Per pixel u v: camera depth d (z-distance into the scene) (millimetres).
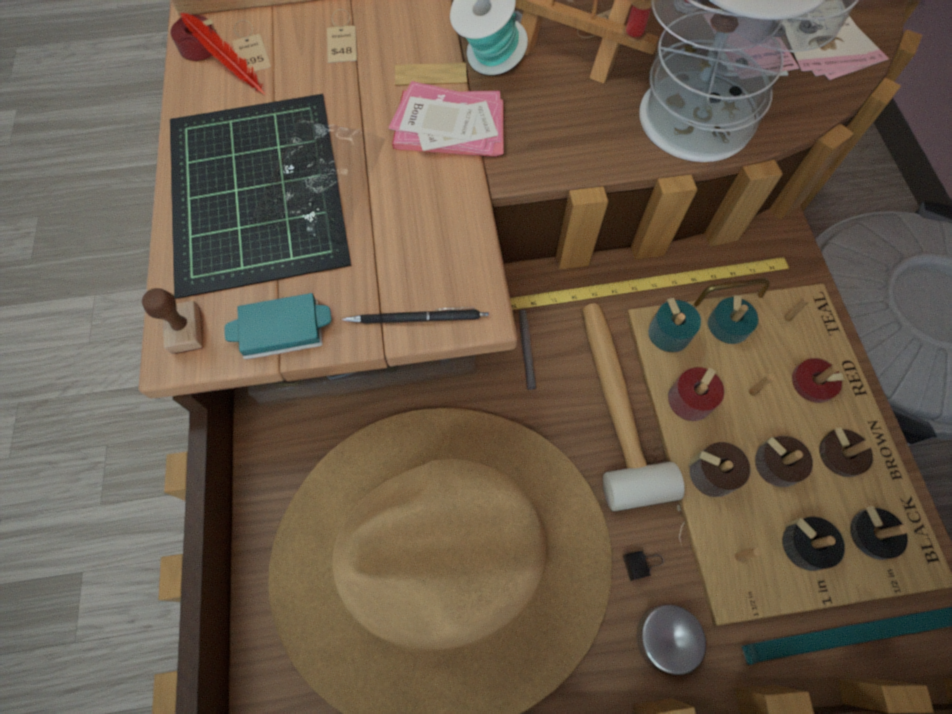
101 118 2008
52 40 2159
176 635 1376
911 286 1111
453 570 504
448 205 650
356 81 724
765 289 718
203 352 582
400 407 695
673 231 727
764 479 645
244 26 764
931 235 1148
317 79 726
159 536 1464
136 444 1557
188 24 717
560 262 754
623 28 675
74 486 1515
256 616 607
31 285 1751
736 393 686
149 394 576
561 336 730
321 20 767
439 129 673
